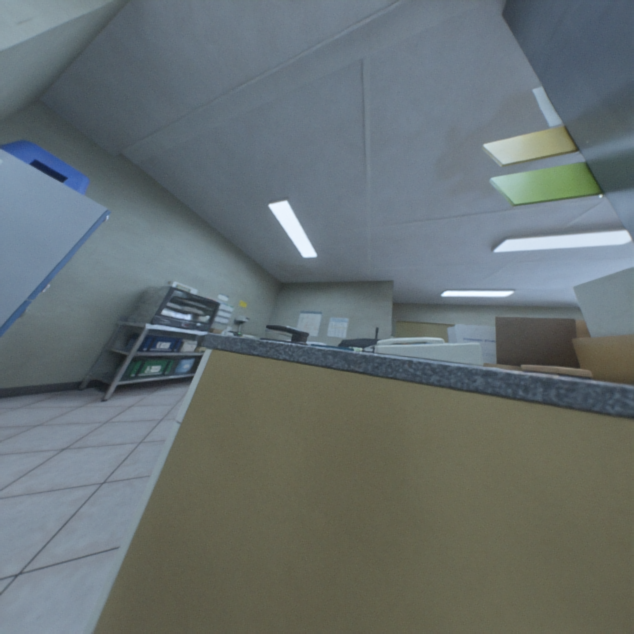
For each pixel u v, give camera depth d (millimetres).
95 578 436
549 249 2264
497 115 1137
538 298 3726
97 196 1585
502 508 159
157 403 1490
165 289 1821
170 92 1157
